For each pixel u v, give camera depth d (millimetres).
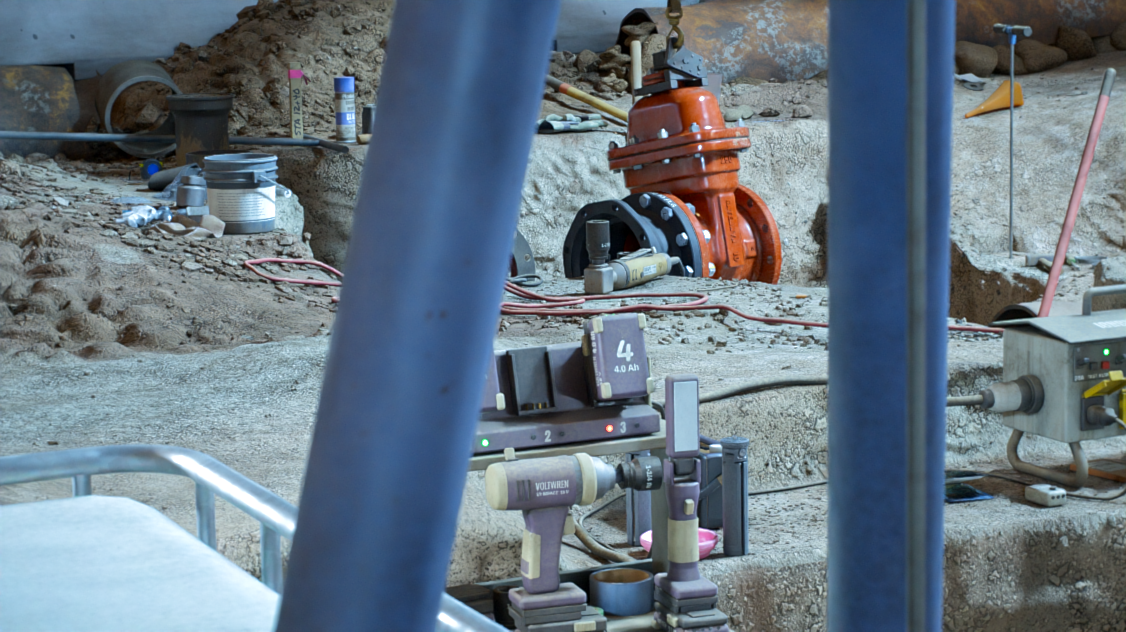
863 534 1018
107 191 7532
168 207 6987
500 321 5559
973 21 10090
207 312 5517
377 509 719
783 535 4100
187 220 6363
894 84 942
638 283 5994
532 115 729
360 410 719
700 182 7226
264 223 6386
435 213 715
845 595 1035
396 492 719
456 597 3512
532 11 719
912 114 804
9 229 5893
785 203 9007
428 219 715
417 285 716
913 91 803
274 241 6253
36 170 7584
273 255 6220
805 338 5153
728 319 5400
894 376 988
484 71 714
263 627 1611
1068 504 4277
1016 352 4469
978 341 4989
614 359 3513
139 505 1988
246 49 9163
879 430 998
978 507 4267
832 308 995
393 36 726
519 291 5784
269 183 6383
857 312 983
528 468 3376
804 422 4497
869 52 940
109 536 1866
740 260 7271
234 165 6326
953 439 4613
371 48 9306
